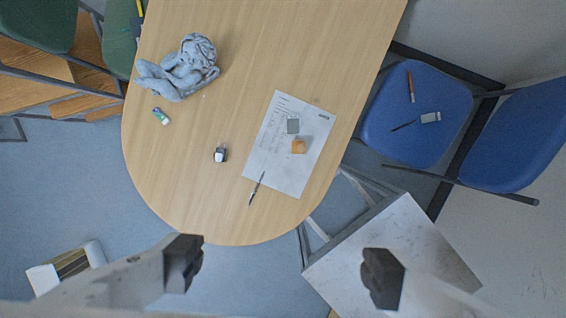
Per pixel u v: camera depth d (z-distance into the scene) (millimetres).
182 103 586
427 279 64
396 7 538
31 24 590
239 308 1534
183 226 642
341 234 642
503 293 855
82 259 1340
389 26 545
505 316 51
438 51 1102
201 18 552
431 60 1187
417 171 914
